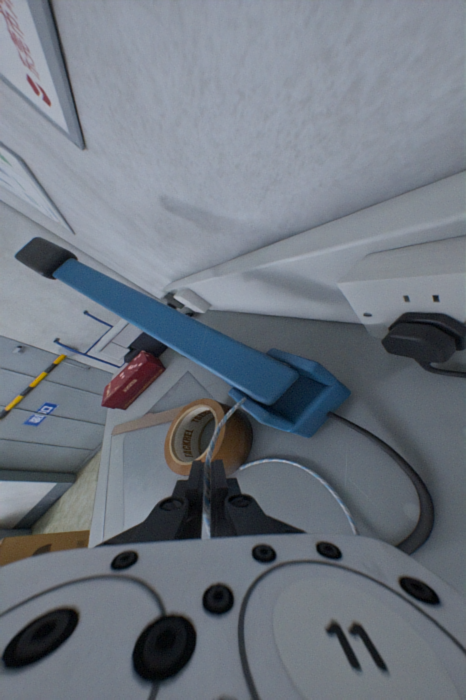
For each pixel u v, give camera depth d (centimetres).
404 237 11.4
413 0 8.6
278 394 14.9
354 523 12.9
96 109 22.4
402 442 14.3
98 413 206.8
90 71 18.7
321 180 17.2
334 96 12.3
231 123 16.7
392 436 14.9
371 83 11.2
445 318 11.0
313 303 24.2
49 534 104.8
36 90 23.5
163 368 52.8
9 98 28.4
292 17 10.5
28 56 19.9
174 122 19.1
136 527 6.7
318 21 10.2
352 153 14.4
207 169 22.2
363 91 11.6
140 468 31.7
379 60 10.4
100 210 50.7
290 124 14.7
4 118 33.9
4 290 133.8
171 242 46.4
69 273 25.9
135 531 6.5
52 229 121.7
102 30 15.3
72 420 197.0
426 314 11.5
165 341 18.8
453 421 13.4
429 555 10.7
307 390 17.2
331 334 25.1
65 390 185.2
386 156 13.6
